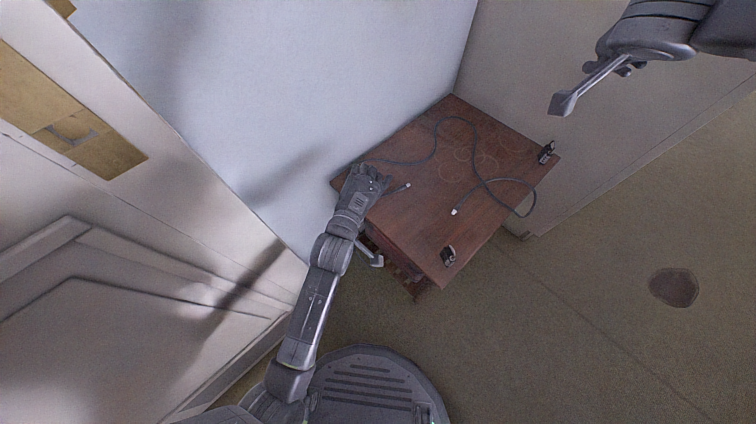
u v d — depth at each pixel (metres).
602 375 0.919
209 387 0.776
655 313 1.012
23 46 0.155
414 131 0.812
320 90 0.519
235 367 0.823
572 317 1.014
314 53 0.456
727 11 0.169
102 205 0.246
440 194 0.697
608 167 0.707
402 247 0.627
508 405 0.885
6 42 0.150
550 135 0.772
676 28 0.190
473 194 0.694
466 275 1.106
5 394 0.295
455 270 0.596
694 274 1.080
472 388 0.912
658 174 1.332
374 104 0.671
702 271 1.086
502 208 0.671
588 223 1.208
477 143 0.781
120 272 0.307
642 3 0.202
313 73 0.481
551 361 0.944
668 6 0.189
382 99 0.681
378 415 0.683
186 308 0.433
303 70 0.463
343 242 0.457
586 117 0.670
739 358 0.929
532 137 0.820
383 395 0.703
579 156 0.747
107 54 0.280
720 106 0.486
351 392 0.708
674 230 1.179
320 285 0.436
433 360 0.957
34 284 0.248
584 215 1.229
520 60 0.702
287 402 0.398
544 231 1.038
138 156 0.238
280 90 0.457
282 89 0.458
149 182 0.263
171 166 0.268
